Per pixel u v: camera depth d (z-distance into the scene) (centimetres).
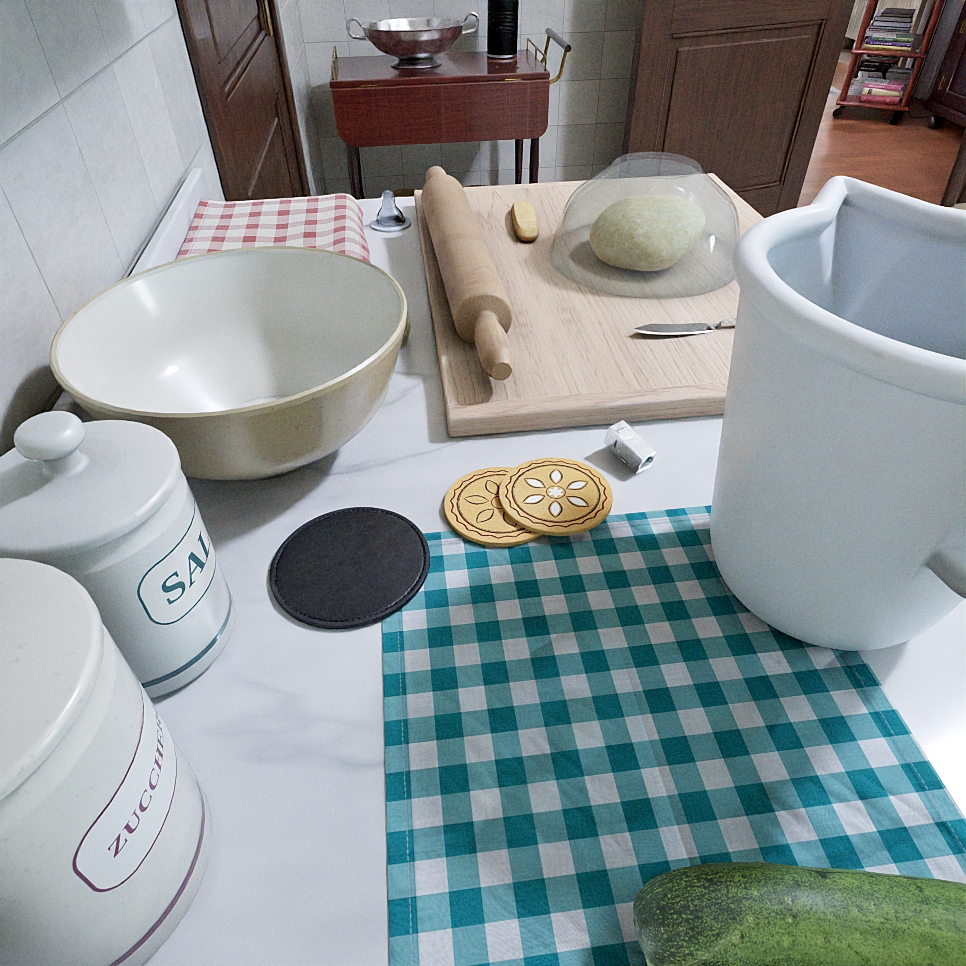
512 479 48.6
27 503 29.9
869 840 31.1
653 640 39.3
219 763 34.3
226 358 56.6
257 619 40.8
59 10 58.5
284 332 57.7
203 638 36.7
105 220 63.8
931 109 404.0
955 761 33.8
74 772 21.0
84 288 58.3
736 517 36.4
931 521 28.6
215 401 55.3
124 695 23.8
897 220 37.2
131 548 30.8
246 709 36.5
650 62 227.6
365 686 37.4
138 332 52.2
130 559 30.9
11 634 21.7
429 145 263.9
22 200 49.9
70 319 46.8
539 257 73.5
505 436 53.7
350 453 52.4
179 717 36.2
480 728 35.4
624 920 28.8
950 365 23.7
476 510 46.8
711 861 30.5
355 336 55.7
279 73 177.8
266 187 147.9
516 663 38.2
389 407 56.8
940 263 37.0
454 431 52.9
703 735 34.9
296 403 39.7
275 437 41.2
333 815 32.3
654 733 35.0
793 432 29.9
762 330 29.7
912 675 37.4
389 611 40.5
